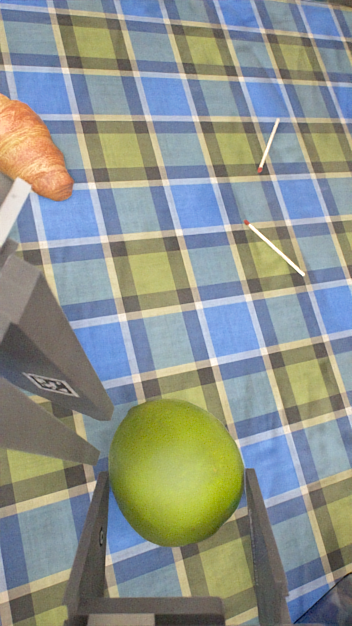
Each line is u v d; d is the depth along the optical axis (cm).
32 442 14.7
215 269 50.9
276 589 16.3
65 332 15.7
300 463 47.7
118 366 44.3
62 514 39.1
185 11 60.7
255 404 47.9
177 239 50.4
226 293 50.5
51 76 51.0
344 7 72.5
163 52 57.4
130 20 57.1
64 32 53.3
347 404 51.6
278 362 50.2
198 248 51.0
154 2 59.3
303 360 51.3
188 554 41.5
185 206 52.0
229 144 56.7
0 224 13.3
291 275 54.1
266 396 48.6
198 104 56.8
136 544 40.3
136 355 45.2
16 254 44.1
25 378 18.2
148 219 49.9
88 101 51.7
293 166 59.1
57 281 44.7
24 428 14.1
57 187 45.1
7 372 18.0
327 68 66.8
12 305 12.9
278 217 55.9
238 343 49.3
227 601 41.5
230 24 62.8
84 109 51.2
